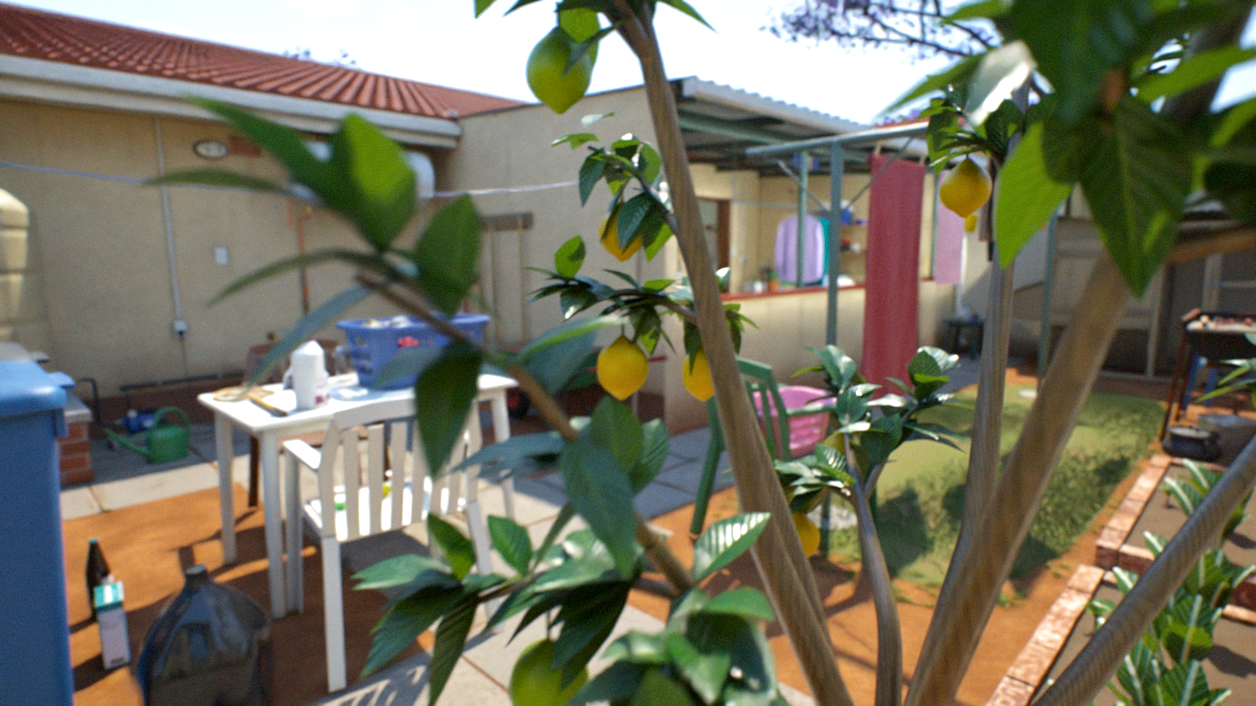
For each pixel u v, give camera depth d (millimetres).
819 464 847
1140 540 2723
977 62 255
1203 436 3652
